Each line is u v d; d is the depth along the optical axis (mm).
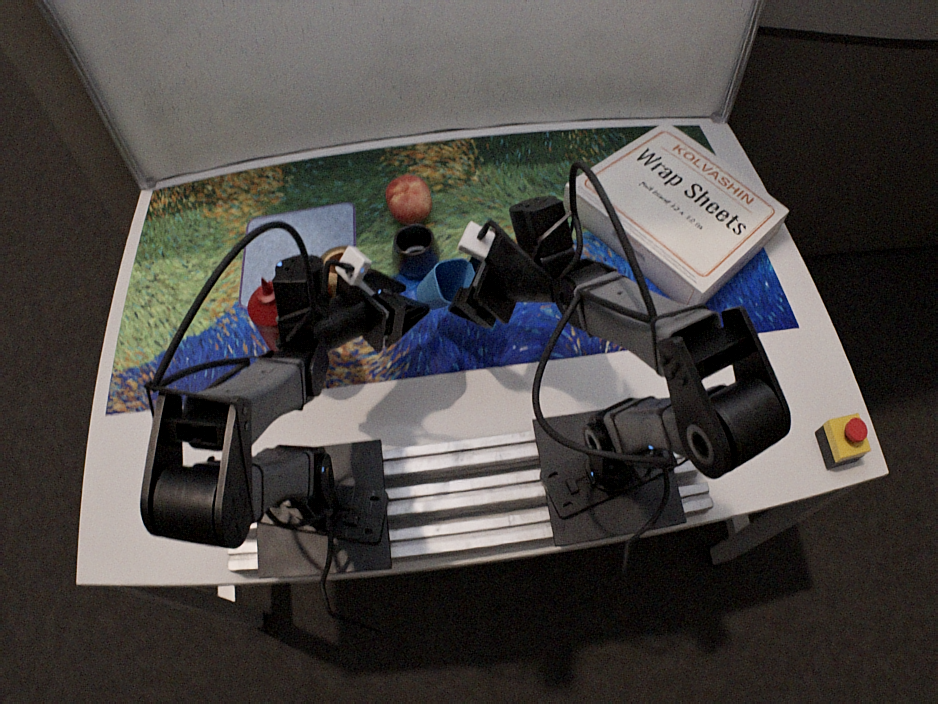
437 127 1246
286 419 932
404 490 833
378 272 838
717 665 1440
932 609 1449
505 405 937
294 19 952
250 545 793
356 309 769
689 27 1057
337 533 787
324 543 790
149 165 1175
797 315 1010
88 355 1964
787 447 888
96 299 2089
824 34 1200
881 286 2050
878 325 1961
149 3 844
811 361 963
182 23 901
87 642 1465
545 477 822
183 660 1461
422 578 1594
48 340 2003
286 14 939
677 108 1255
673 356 463
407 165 1198
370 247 1093
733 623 1495
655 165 1093
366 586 1583
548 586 1576
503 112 1230
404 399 946
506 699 1427
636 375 958
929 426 1752
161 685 1419
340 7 950
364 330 787
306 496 663
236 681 1440
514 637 1510
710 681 1419
